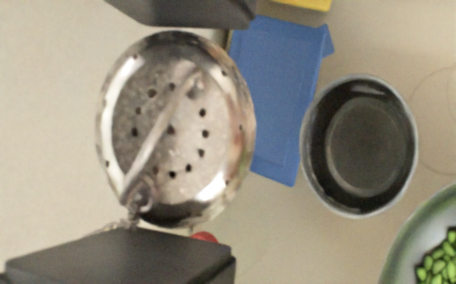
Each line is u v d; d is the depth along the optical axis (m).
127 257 0.072
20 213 0.224
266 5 0.391
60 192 0.249
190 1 0.075
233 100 0.089
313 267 0.370
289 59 0.327
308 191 0.373
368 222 0.351
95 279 0.059
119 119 0.082
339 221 0.361
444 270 0.311
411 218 0.274
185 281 0.063
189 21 0.088
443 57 0.330
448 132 0.328
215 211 0.093
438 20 0.332
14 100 0.207
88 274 0.061
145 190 0.083
